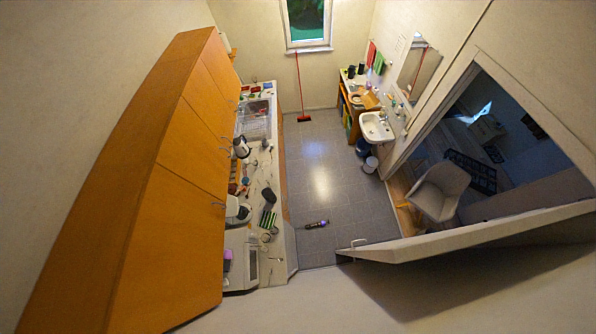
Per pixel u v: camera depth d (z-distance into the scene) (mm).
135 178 540
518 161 2477
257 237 1391
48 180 436
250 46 2162
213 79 1108
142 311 426
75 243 428
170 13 1080
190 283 643
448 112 3442
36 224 395
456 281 587
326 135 3139
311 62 2538
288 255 1578
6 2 353
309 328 472
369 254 665
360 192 2608
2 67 351
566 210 473
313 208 2501
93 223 460
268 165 1823
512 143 2657
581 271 361
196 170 829
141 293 437
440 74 1205
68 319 335
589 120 501
